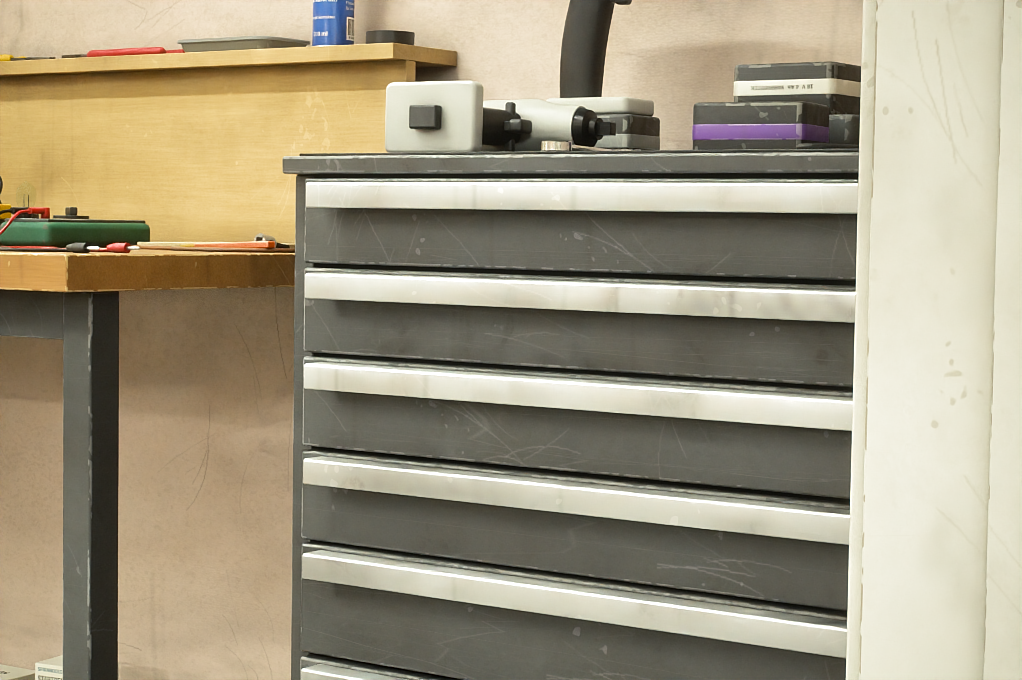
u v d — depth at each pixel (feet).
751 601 5.534
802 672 5.421
